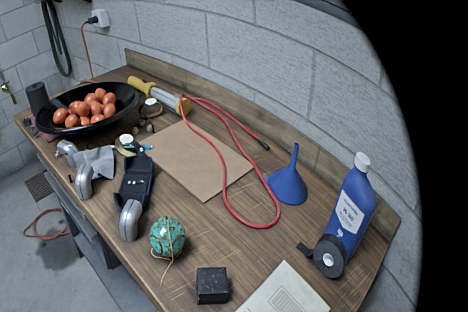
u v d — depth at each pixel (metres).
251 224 0.613
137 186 0.749
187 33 0.876
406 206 0.385
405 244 0.414
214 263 0.589
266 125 0.771
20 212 2.202
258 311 0.496
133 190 0.744
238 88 0.817
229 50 0.757
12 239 2.052
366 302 0.610
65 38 1.789
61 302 1.669
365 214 0.391
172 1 0.833
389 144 0.385
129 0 1.026
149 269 0.619
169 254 0.588
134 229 0.653
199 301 0.536
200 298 0.528
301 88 0.589
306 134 0.651
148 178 0.760
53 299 1.692
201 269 0.544
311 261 0.524
